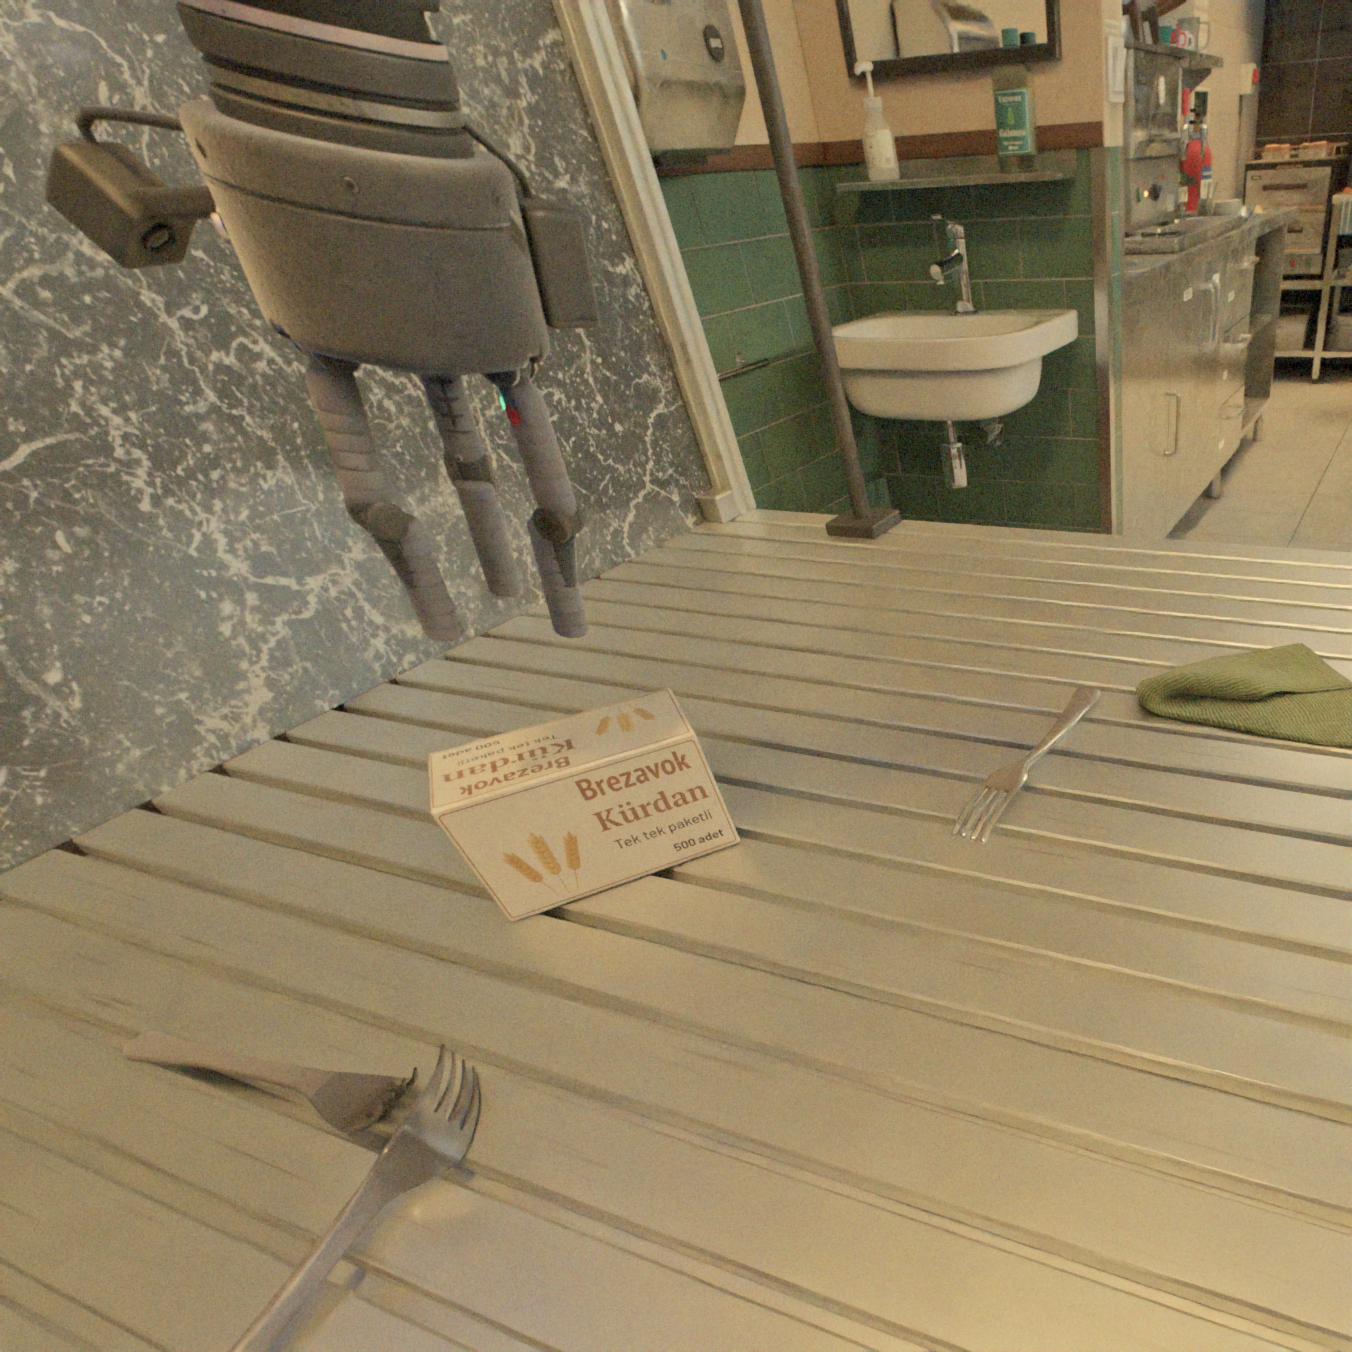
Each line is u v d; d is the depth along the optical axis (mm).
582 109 710
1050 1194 307
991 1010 375
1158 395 2365
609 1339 277
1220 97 4119
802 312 1796
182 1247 309
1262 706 555
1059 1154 319
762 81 642
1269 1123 325
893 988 388
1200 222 2661
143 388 505
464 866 475
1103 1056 363
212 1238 311
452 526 683
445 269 259
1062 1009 373
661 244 774
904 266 1846
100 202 265
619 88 710
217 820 528
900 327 1824
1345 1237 290
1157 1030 362
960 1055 357
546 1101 350
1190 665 605
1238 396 3307
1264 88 4716
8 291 451
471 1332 293
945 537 854
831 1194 312
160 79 485
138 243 276
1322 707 550
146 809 662
